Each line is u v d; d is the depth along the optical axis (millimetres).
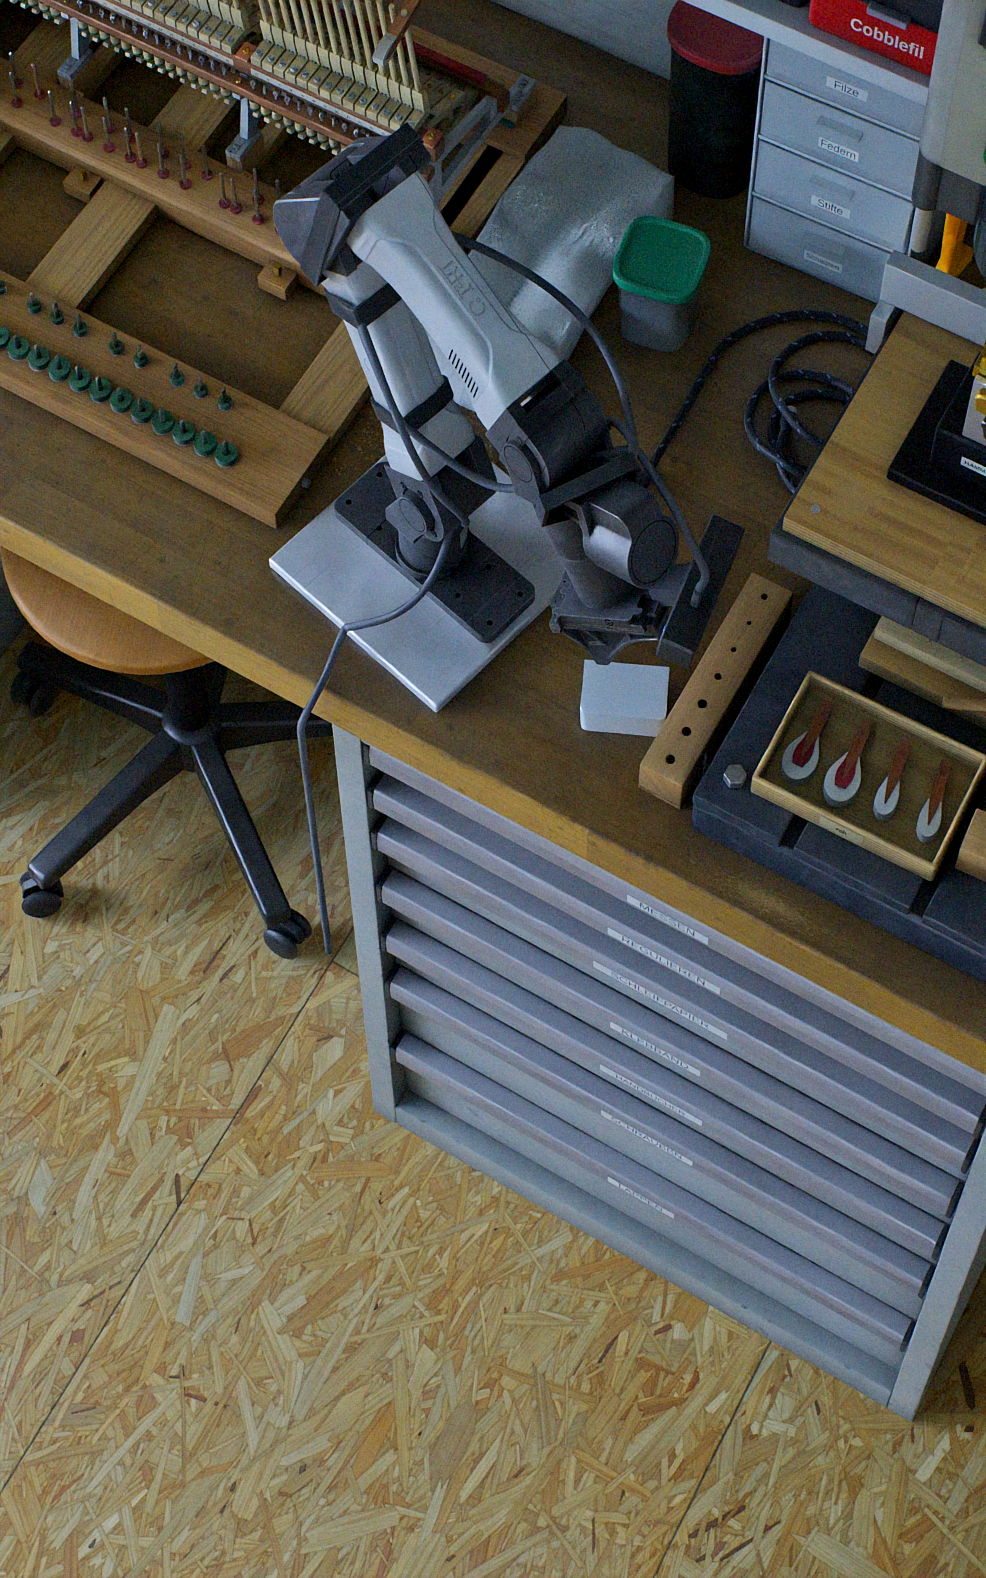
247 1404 2925
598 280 2474
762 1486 2880
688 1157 2700
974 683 2218
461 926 2593
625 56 2675
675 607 2091
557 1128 2869
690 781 2240
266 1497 2875
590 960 2479
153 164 2559
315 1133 3081
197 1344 2958
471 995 2691
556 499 2031
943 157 1647
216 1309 2978
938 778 2181
